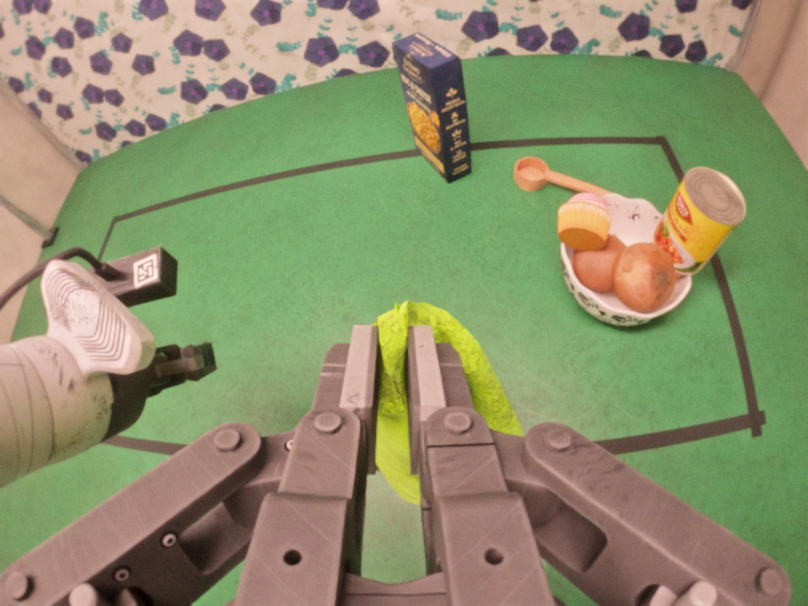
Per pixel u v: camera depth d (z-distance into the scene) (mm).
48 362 149
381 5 624
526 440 68
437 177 599
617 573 52
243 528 68
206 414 505
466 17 645
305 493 56
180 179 747
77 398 159
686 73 625
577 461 62
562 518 71
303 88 795
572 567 61
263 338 537
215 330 560
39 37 511
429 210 574
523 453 68
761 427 350
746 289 425
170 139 840
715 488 340
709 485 343
